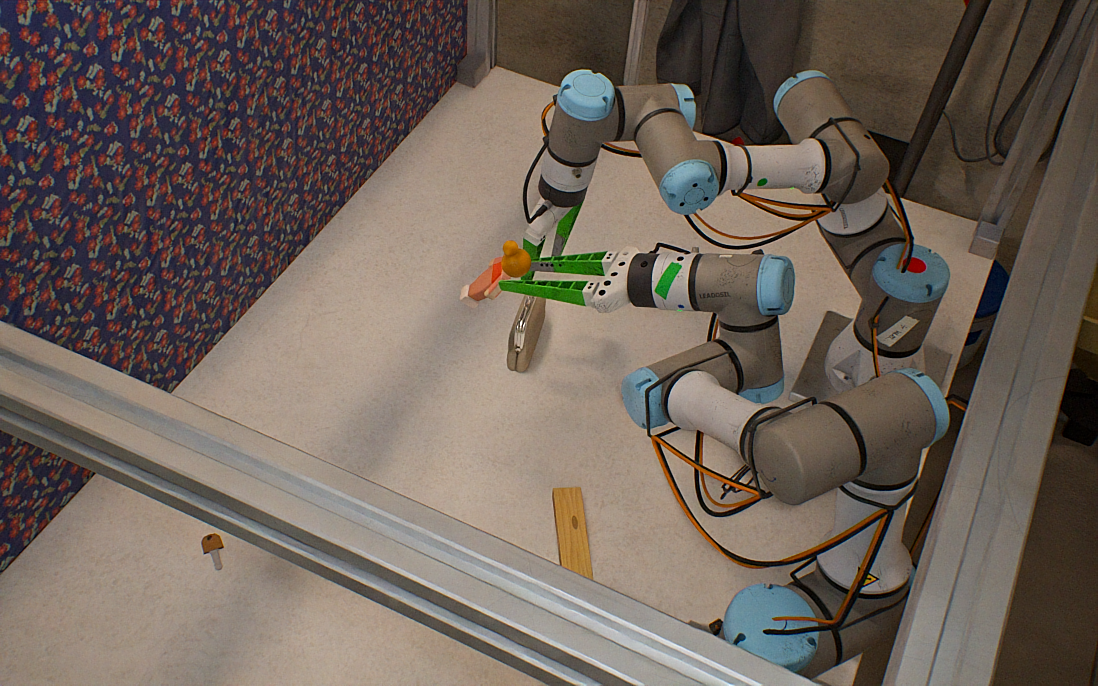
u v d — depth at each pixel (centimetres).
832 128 144.8
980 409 68.7
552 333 177.3
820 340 176.6
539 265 144.5
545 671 59.6
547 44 313.5
